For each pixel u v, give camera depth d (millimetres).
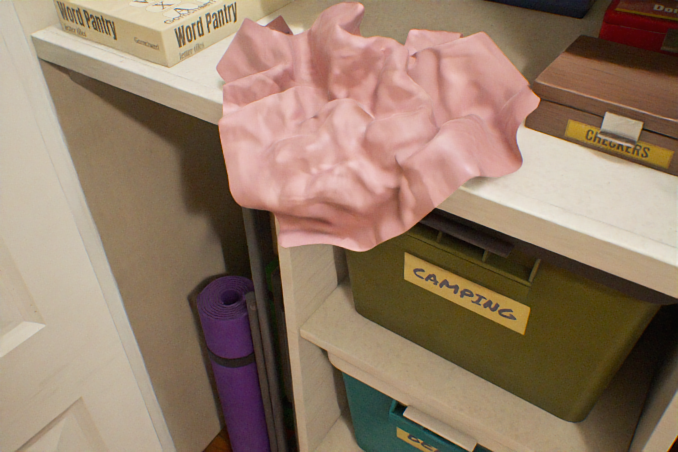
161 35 677
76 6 738
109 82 738
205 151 1142
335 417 1115
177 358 1302
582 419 726
